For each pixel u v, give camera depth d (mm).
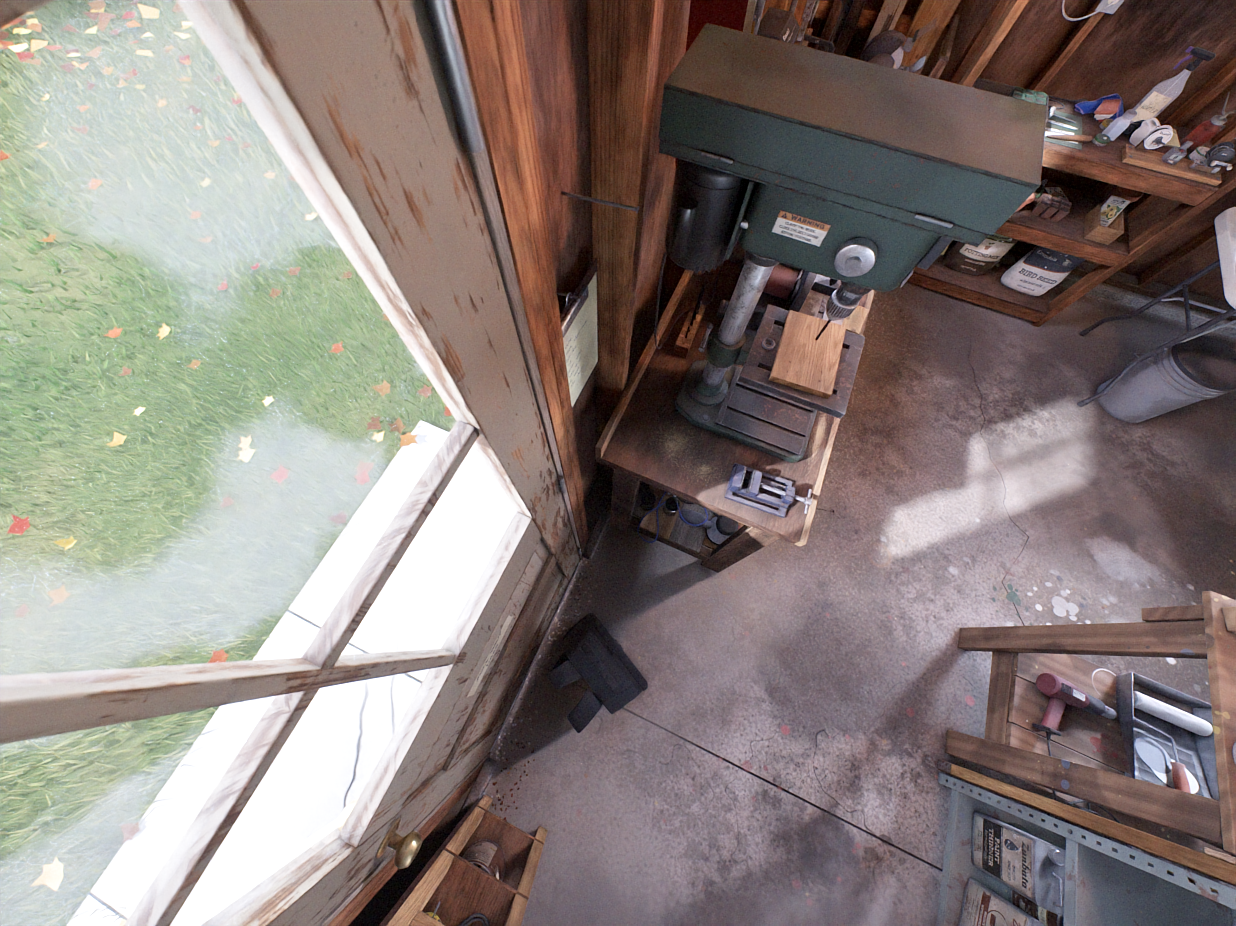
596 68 567
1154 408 2129
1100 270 2171
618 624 1851
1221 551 2003
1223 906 1117
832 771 1656
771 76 597
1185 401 2037
